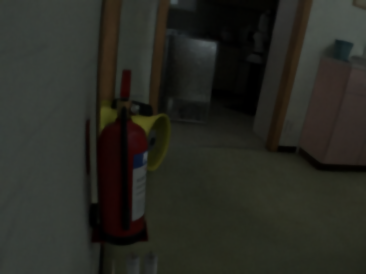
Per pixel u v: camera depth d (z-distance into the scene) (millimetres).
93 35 680
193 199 1698
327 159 2354
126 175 702
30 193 280
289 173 2279
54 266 373
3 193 209
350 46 2191
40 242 312
